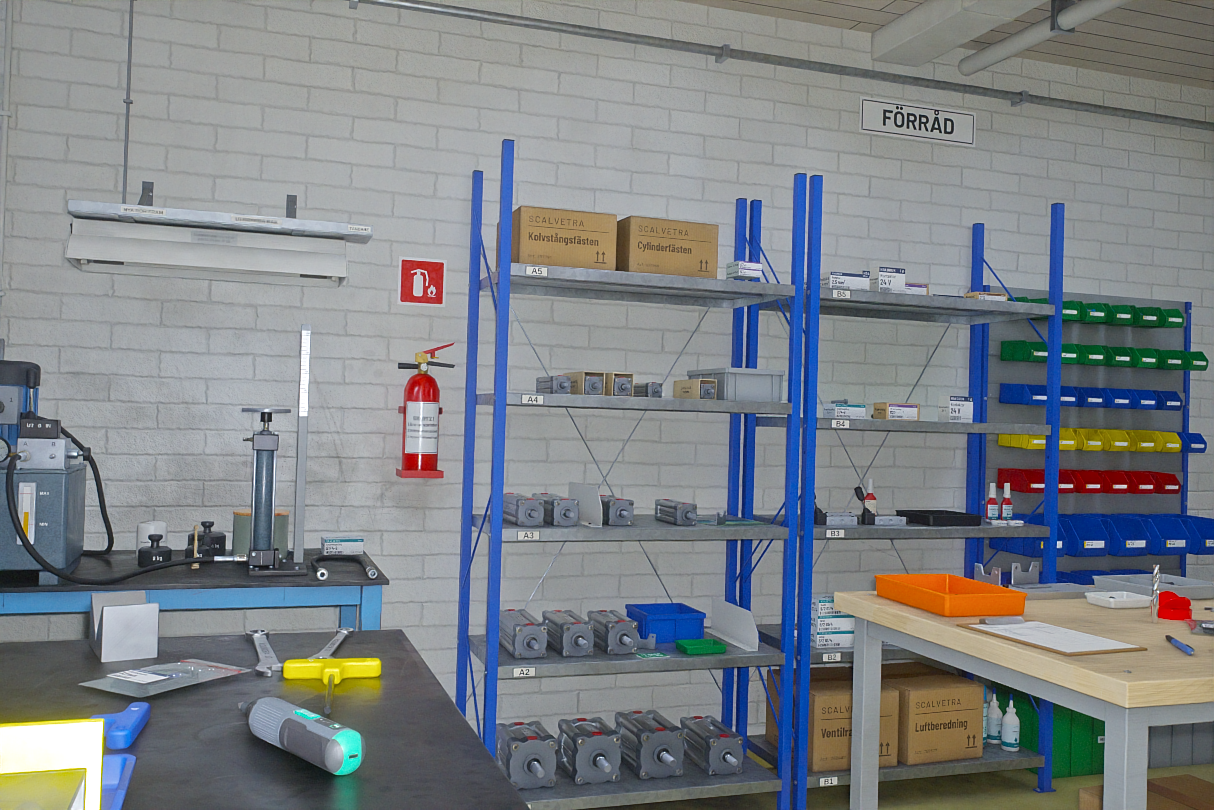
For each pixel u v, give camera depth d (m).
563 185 3.480
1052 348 3.558
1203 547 4.006
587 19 3.510
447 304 3.356
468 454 3.332
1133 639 1.728
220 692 1.088
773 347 3.720
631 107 3.557
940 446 3.937
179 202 3.107
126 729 0.902
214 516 3.132
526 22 3.376
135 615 1.219
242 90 3.165
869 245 3.846
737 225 3.643
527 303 3.439
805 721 3.245
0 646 1.264
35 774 0.393
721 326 3.657
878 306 3.605
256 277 2.851
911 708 3.392
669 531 3.106
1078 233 4.145
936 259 3.937
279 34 3.199
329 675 1.128
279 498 3.191
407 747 0.927
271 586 2.533
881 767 3.360
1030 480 3.961
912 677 3.565
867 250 3.843
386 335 3.295
